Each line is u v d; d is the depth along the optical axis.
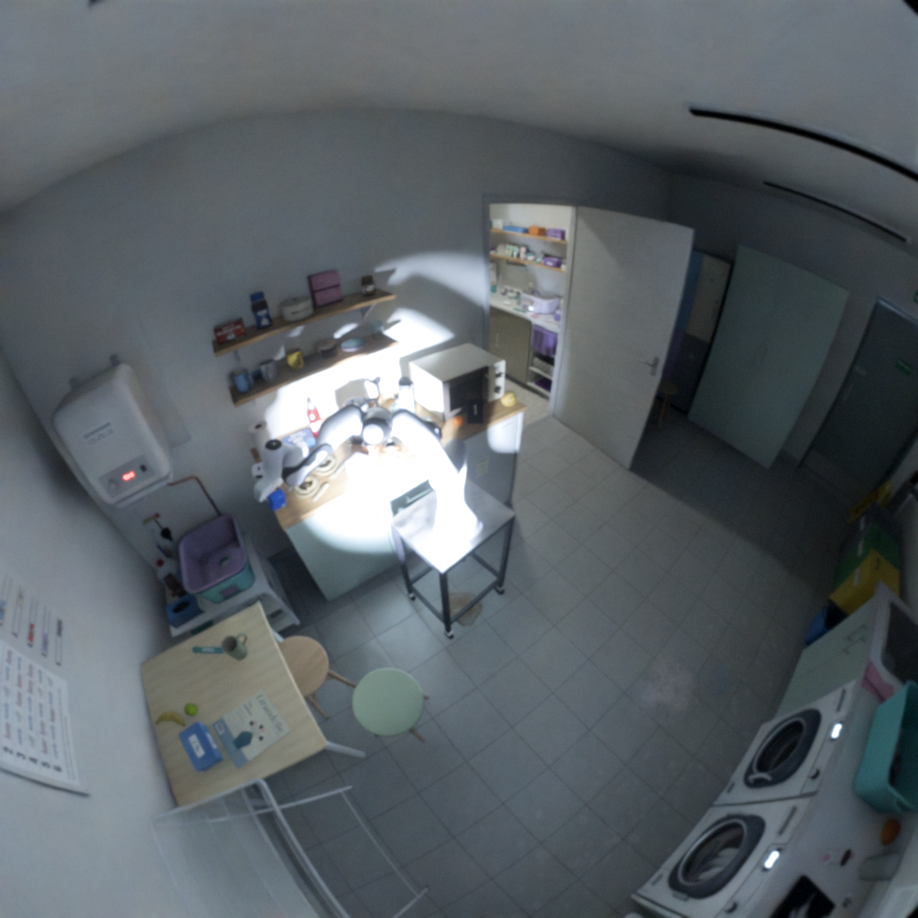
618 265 2.246
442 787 1.339
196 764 0.792
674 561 2.258
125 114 0.448
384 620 2.084
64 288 0.842
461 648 1.938
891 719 0.416
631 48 0.464
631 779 1.257
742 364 2.716
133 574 1.472
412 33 0.501
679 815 1.033
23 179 0.379
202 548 1.801
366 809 1.238
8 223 0.501
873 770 0.336
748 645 1.681
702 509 2.590
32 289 0.731
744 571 2.100
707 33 0.273
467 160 1.628
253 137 1.010
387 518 1.984
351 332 1.876
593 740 1.461
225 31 0.300
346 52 0.568
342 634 2.008
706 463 3.005
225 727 0.963
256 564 1.841
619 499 2.742
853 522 2.212
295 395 1.873
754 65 0.307
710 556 2.246
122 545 1.486
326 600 2.185
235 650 1.135
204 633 1.256
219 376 1.546
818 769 0.567
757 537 2.305
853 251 1.528
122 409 1.056
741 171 1.535
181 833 0.593
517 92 1.016
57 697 0.514
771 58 0.243
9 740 0.248
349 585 2.104
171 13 0.167
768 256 2.033
